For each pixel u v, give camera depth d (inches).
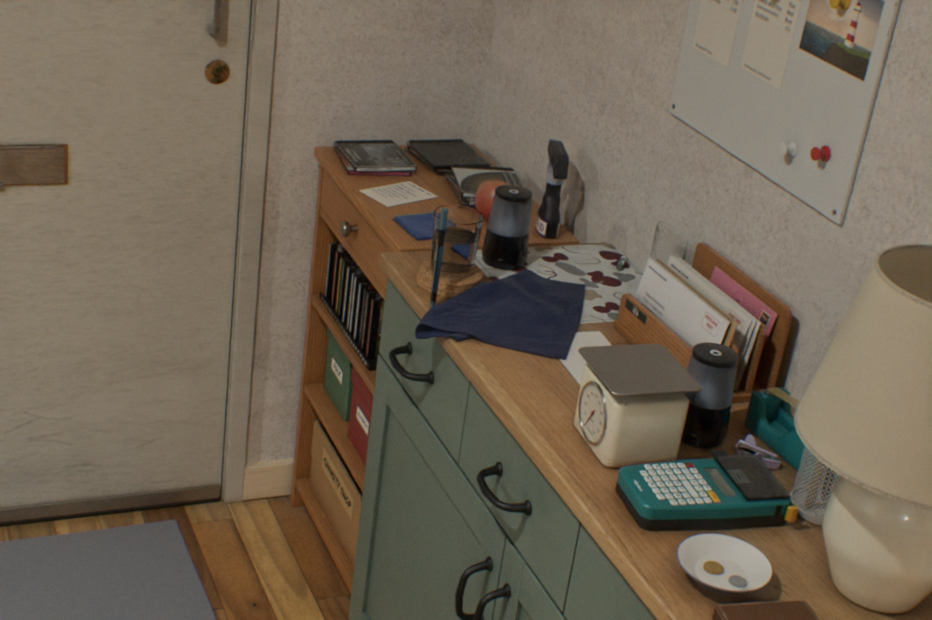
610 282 91.59
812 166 76.18
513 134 110.75
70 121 103.38
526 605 75.17
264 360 118.69
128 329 112.65
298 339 119.02
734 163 83.43
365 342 106.00
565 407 75.97
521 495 74.90
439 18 110.75
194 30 103.82
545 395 76.90
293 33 106.79
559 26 102.61
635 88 93.32
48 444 114.56
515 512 75.72
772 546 66.41
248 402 119.25
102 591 109.95
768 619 60.10
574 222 102.30
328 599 112.91
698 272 85.32
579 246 96.41
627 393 68.71
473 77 114.18
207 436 119.93
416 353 87.75
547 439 72.70
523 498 74.69
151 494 120.13
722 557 64.48
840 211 74.25
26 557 112.57
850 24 72.59
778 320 78.45
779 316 78.34
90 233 107.83
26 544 114.12
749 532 67.24
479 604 76.83
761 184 81.09
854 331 58.30
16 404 111.90
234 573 114.41
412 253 91.90
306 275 116.56
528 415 74.69
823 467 67.42
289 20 106.21
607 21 96.18
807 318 77.92
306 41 107.46
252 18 105.07
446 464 84.33
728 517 66.84
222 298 114.58
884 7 70.19
